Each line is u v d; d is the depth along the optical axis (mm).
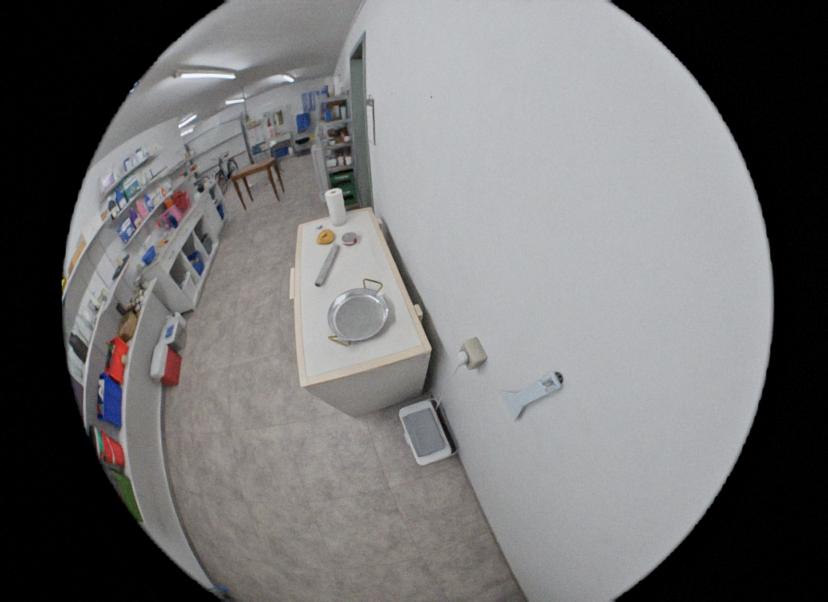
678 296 110
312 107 2250
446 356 946
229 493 823
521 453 479
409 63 427
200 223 2090
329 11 428
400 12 275
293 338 1746
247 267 2263
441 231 655
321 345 827
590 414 253
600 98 106
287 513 875
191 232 1789
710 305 68
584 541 182
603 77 81
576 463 276
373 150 1268
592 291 232
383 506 1027
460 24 182
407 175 793
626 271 175
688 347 97
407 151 713
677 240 99
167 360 1185
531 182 277
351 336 858
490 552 768
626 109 86
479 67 236
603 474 204
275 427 1277
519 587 440
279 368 1570
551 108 177
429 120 484
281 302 1968
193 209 1723
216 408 1251
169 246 1288
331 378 750
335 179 2528
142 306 918
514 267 385
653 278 140
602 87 93
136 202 739
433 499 1072
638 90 54
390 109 728
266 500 897
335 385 807
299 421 1338
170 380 1153
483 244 463
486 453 738
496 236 410
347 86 1763
